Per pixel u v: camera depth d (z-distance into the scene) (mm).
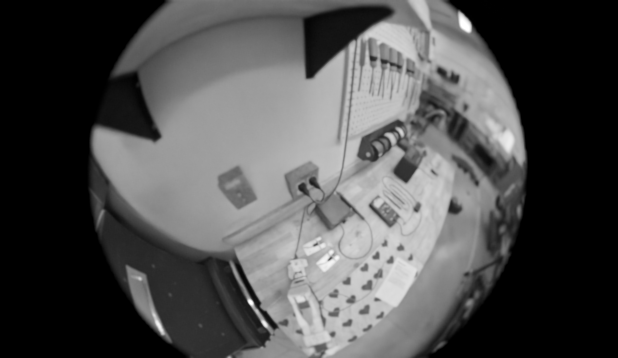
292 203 577
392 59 302
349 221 606
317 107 361
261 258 496
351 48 256
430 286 714
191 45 95
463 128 2342
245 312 299
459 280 514
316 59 231
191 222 314
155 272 105
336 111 415
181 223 286
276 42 185
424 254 422
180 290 148
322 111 381
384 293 349
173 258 212
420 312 515
